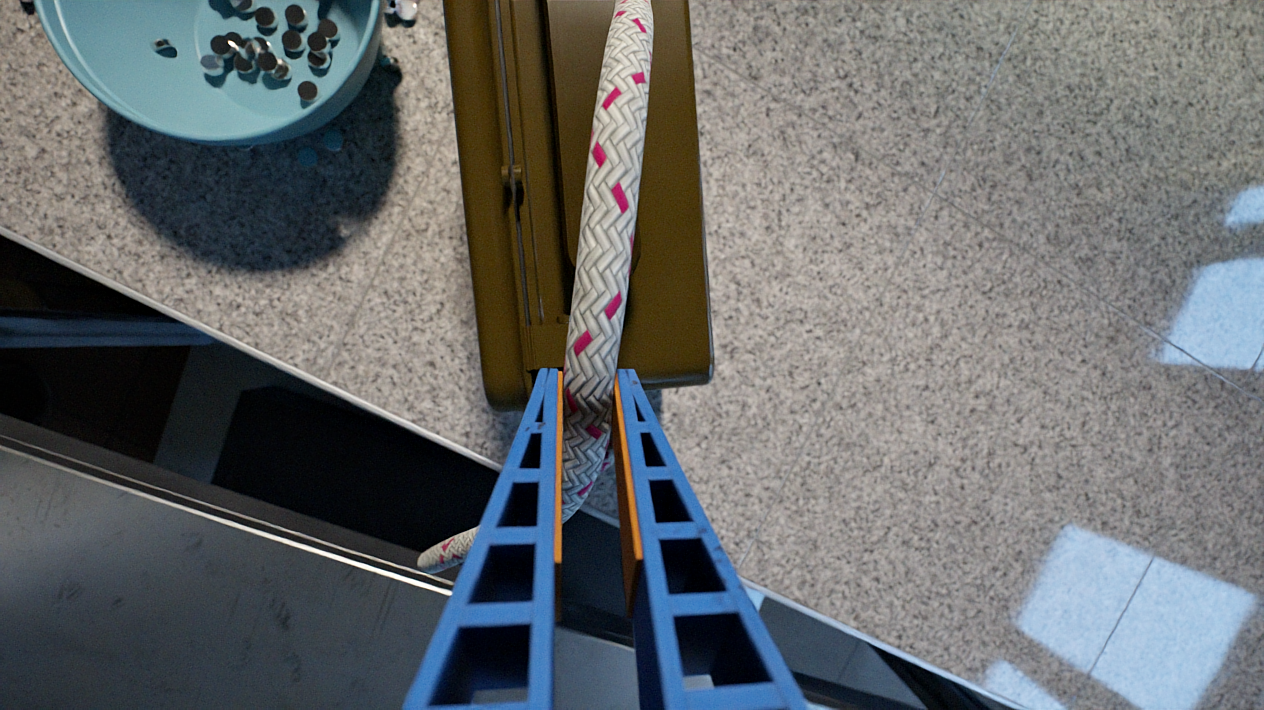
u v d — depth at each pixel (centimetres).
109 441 113.1
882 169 35.4
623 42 11.2
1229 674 42.0
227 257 31.8
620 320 10.5
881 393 36.8
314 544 41.0
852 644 135.2
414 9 31.3
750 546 36.7
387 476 95.3
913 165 35.6
